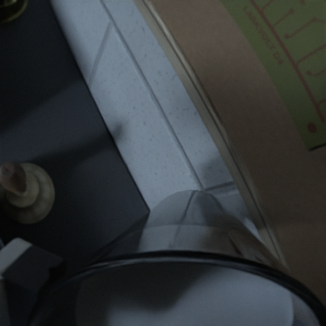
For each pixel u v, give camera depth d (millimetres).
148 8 178
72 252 337
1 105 334
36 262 55
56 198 344
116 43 270
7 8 330
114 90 324
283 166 150
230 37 140
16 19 364
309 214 146
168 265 63
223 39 144
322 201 134
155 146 297
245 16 122
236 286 61
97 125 390
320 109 112
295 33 104
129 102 304
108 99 351
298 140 133
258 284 61
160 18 176
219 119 176
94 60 337
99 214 364
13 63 351
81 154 371
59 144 361
